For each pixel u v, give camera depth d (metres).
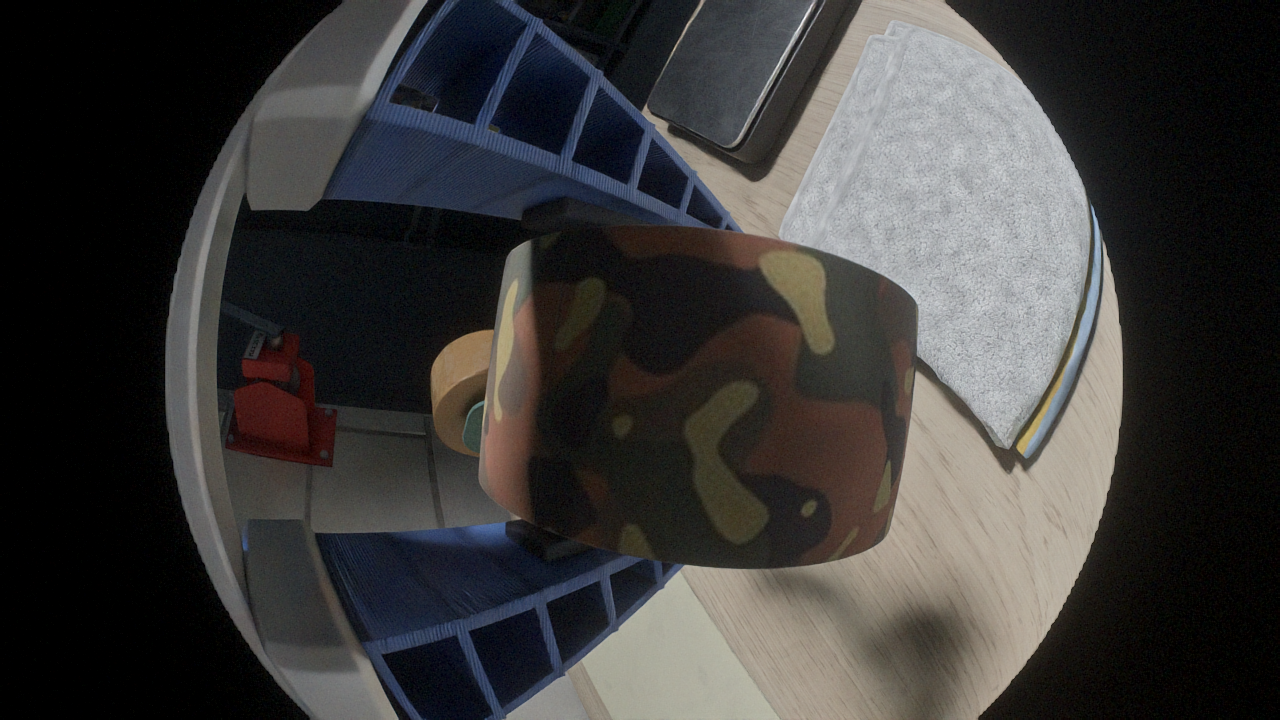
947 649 0.133
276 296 0.953
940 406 0.168
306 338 0.902
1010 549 0.122
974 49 0.112
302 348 0.869
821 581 0.208
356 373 0.906
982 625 0.121
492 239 1.745
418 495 0.569
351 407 0.629
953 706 0.108
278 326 0.434
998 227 0.126
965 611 0.133
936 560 0.156
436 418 0.341
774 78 0.227
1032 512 0.116
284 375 0.435
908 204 0.165
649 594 0.054
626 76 2.512
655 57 2.231
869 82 0.185
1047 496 0.110
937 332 0.155
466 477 0.637
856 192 0.190
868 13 0.178
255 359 0.403
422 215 1.552
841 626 0.190
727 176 0.299
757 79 0.236
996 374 0.129
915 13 0.142
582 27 2.663
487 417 0.058
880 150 0.176
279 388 0.436
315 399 0.596
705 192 0.055
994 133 0.116
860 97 0.193
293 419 0.469
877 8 0.169
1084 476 0.090
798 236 0.233
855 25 0.191
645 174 0.054
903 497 0.178
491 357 0.060
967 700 0.101
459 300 1.364
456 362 0.340
